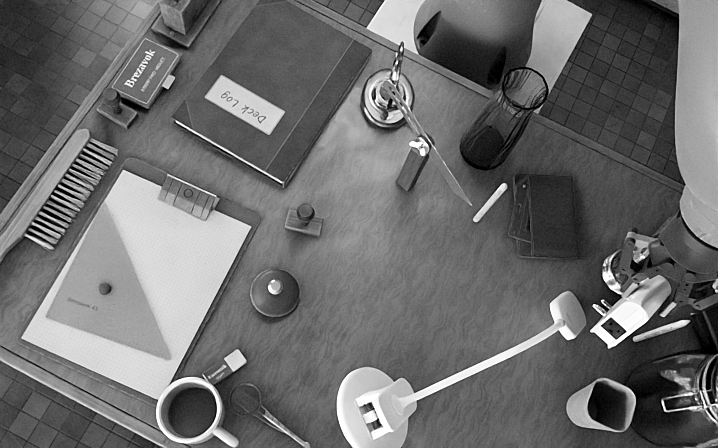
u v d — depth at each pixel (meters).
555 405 1.060
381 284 1.087
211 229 1.078
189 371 1.014
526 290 1.112
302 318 1.056
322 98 1.150
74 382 0.991
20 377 1.794
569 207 1.152
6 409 1.766
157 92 1.128
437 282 1.099
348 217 1.115
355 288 1.080
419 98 1.197
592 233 1.156
